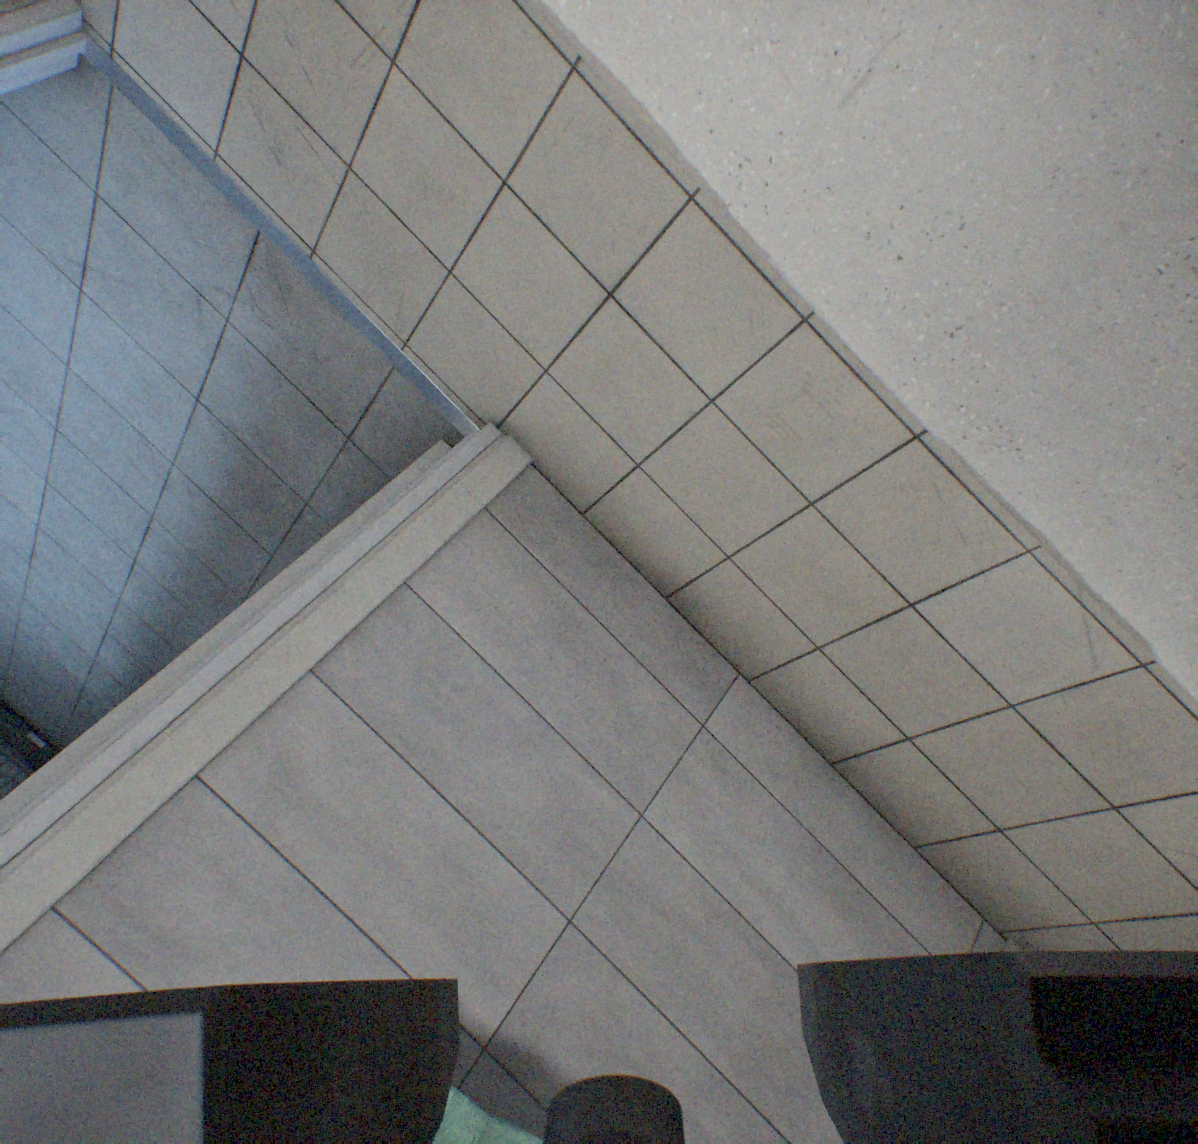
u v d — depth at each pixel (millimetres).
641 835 1653
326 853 1422
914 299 368
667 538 1752
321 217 1731
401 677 1562
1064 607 1417
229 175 1791
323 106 1583
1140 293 329
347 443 2092
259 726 1441
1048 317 348
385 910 1431
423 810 1504
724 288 1392
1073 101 308
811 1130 1610
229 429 2302
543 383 1685
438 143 1506
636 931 1591
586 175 1403
